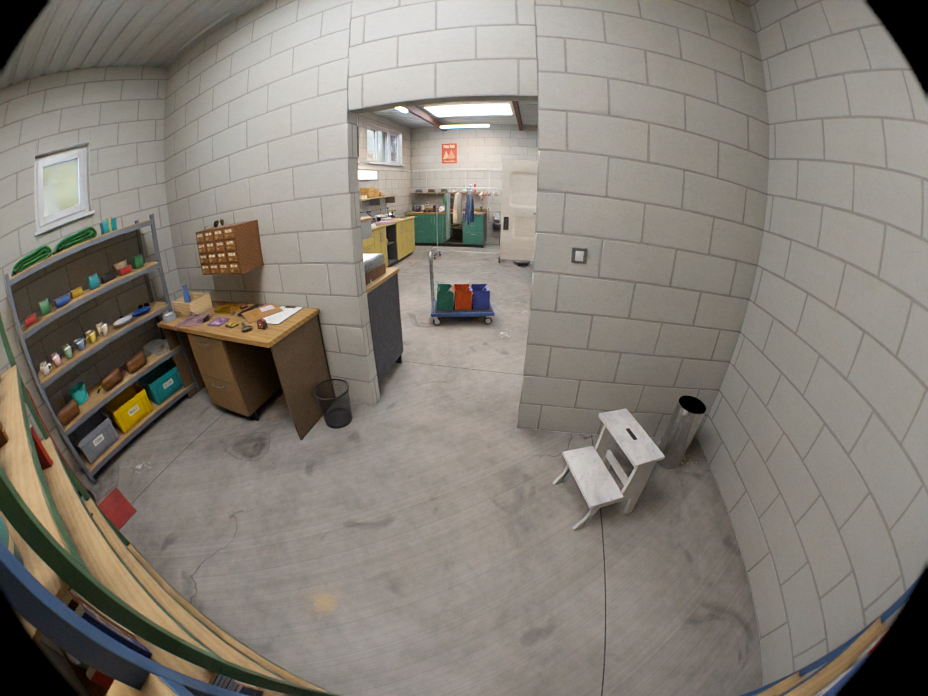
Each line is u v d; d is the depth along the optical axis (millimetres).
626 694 587
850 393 602
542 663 824
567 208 1594
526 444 2102
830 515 523
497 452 2044
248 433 2084
